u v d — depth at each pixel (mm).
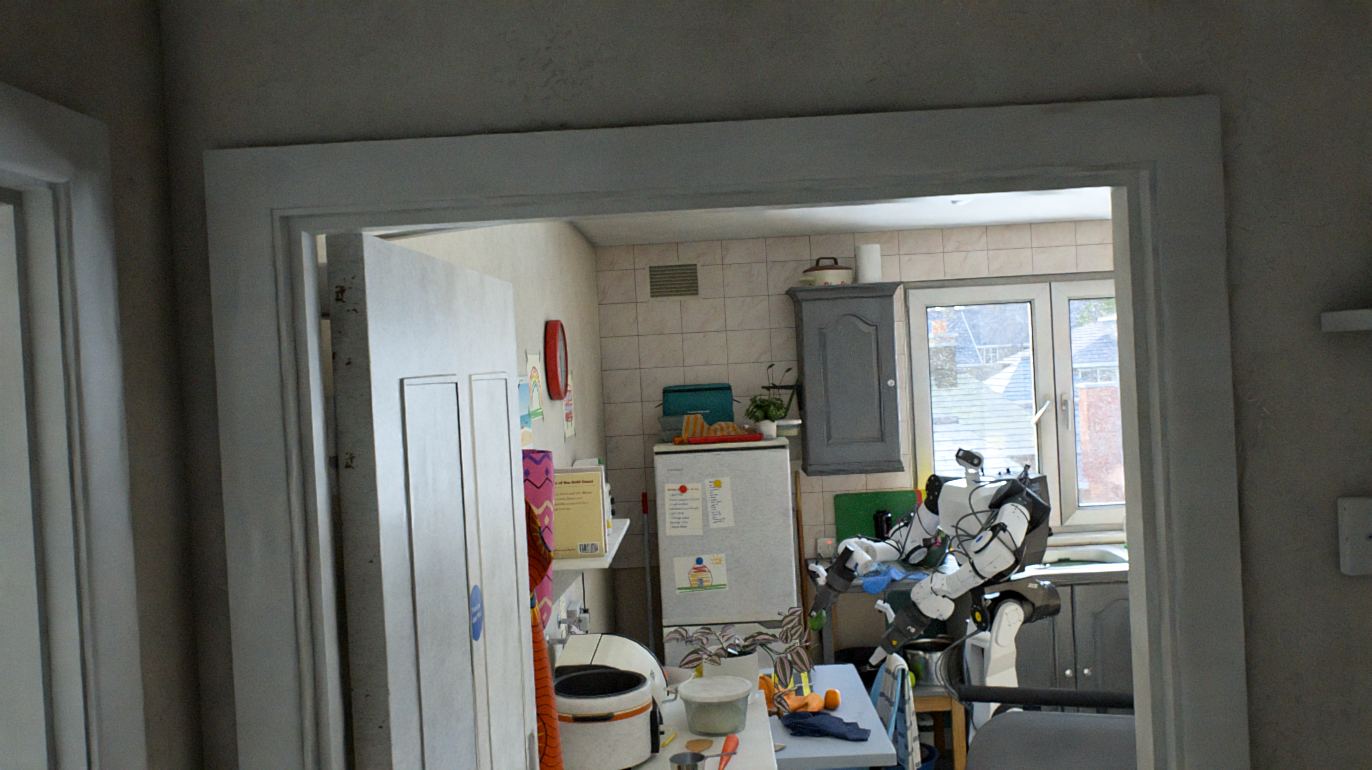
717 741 2748
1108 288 5426
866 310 5044
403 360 1306
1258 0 1065
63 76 906
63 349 884
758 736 2769
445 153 1060
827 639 4865
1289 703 1075
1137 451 1099
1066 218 5210
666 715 2973
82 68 934
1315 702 1074
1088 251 5348
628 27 1072
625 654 2981
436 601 1391
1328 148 1066
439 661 1390
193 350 1081
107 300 925
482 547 1648
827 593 3994
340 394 1188
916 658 4865
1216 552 1059
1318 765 1075
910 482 5374
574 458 4129
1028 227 5350
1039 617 3800
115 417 928
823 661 4888
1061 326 5431
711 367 5375
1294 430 1071
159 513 1025
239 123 1077
